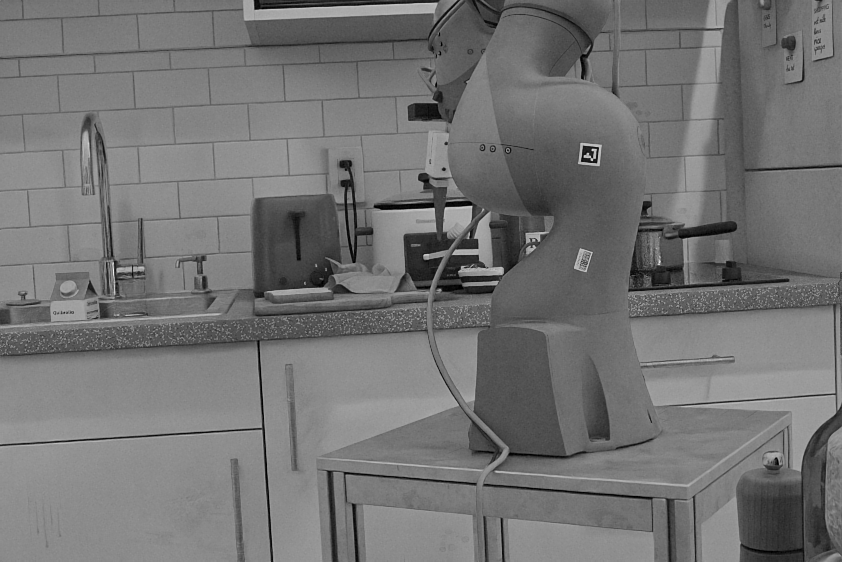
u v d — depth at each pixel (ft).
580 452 4.861
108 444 6.537
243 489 6.622
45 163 8.292
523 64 5.060
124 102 8.313
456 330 6.668
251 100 8.391
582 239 4.907
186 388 6.555
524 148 4.900
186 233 8.414
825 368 6.880
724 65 8.714
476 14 6.202
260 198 7.418
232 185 8.420
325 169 8.471
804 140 7.551
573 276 4.914
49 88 8.259
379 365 6.643
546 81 5.011
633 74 8.624
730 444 4.856
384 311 6.509
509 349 4.831
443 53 6.466
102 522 6.563
